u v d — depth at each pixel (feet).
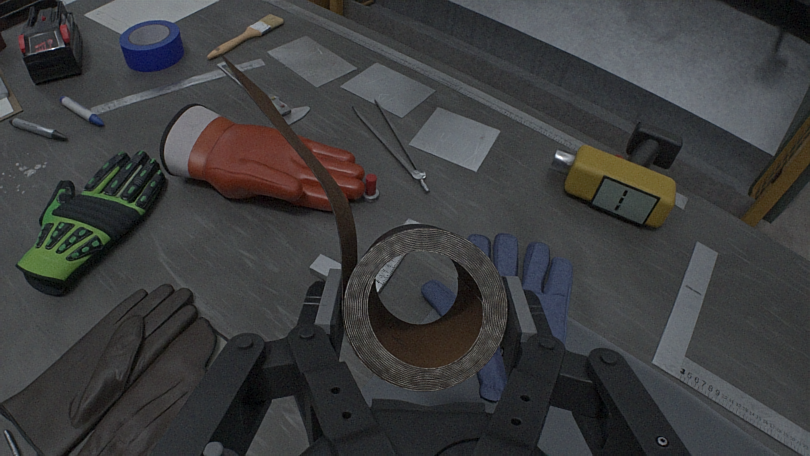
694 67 6.687
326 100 2.877
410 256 2.206
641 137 2.741
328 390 0.418
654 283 2.210
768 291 2.227
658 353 1.968
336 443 0.362
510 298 0.582
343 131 2.711
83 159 2.440
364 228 2.288
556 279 2.114
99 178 2.224
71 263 1.911
